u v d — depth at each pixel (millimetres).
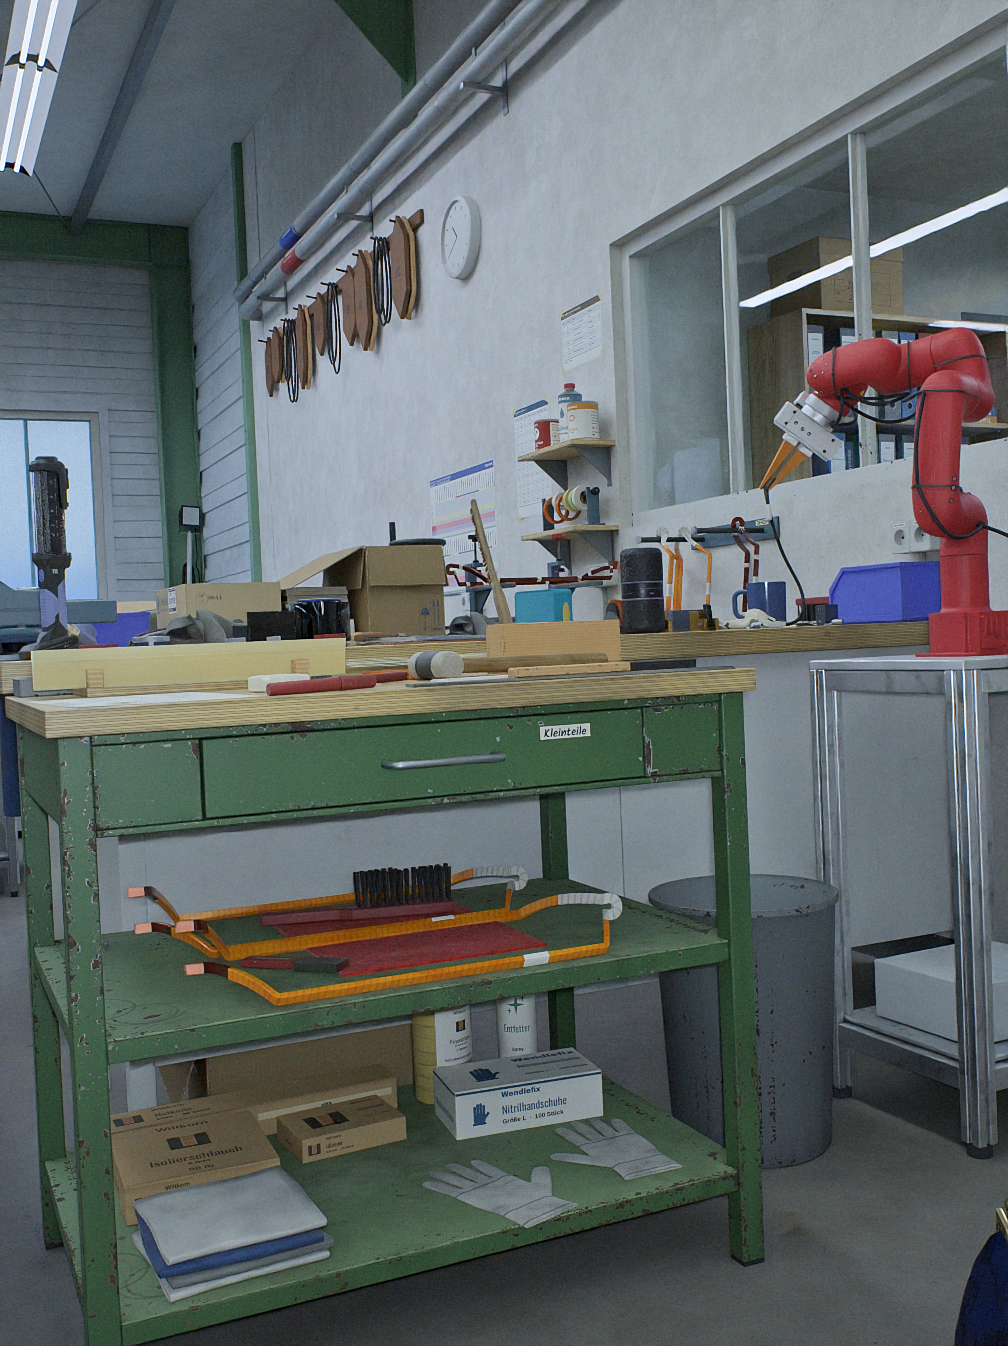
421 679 1839
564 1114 1962
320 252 7312
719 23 3772
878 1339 1572
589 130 4489
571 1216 1658
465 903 2071
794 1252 1798
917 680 2144
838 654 2640
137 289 10456
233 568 9591
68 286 10239
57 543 2268
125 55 7390
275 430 8354
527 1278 1758
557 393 4800
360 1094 2026
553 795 2238
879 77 3183
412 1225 1639
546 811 2241
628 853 2441
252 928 1955
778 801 2581
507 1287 1736
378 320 6506
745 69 3670
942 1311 1629
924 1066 2173
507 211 5107
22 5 5937
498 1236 1617
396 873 1970
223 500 9775
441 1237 1602
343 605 2502
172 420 10467
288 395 8041
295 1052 2252
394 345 6318
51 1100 1904
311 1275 1520
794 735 2596
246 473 8849
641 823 2453
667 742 1716
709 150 3848
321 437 7466
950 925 2764
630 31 4215
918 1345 1555
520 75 4946
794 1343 1571
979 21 2888
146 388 10471
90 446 10356
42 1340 1653
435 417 5888
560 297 4742
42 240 10053
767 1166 2076
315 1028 1519
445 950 1746
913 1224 1866
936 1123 2235
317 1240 1537
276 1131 1968
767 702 2569
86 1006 1409
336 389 7172
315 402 7538
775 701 2577
